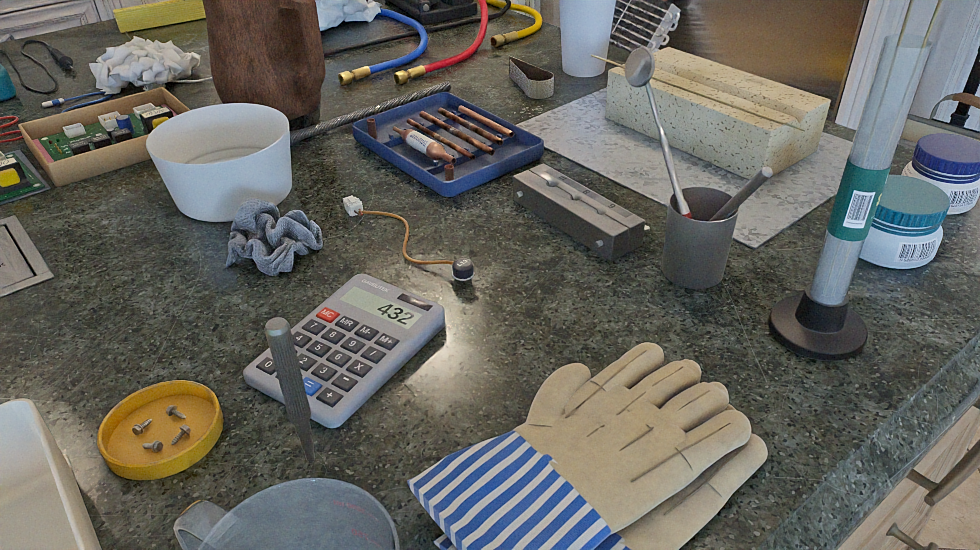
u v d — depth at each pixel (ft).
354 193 2.727
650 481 1.567
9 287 2.307
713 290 2.228
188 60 3.548
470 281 2.255
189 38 4.072
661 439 1.641
